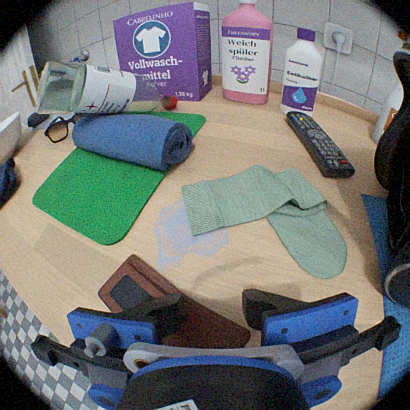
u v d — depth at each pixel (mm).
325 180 246
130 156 237
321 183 242
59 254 183
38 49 518
